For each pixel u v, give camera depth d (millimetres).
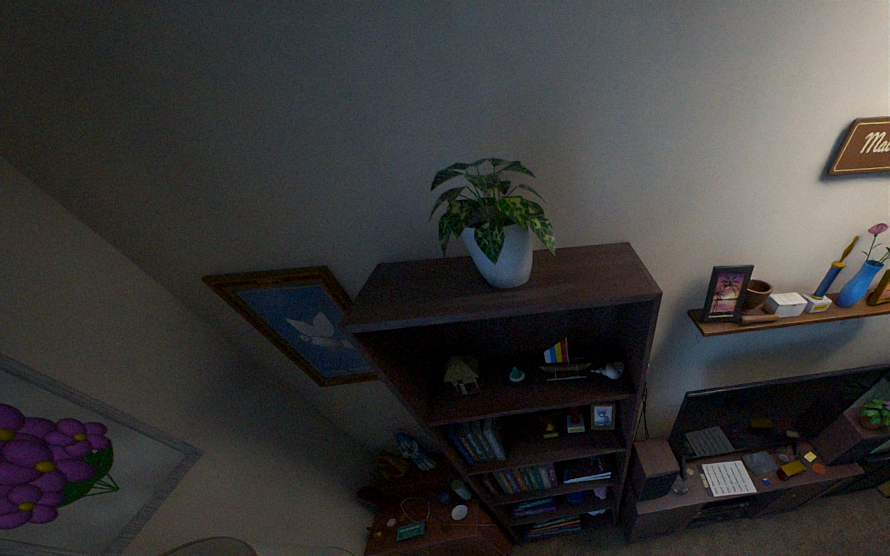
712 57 595
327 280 773
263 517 894
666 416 1631
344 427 1253
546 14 519
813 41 602
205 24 470
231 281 736
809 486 1678
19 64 469
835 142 748
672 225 838
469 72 556
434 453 1521
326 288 791
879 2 576
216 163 591
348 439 1294
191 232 667
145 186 598
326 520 1117
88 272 621
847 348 1432
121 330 656
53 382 546
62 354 572
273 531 917
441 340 961
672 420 1676
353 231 718
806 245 960
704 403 1178
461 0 494
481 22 514
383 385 1111
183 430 737
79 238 616
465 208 525
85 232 625
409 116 586
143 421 669
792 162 766
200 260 711
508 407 900
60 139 534
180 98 522
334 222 698
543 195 728
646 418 1611
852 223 928
